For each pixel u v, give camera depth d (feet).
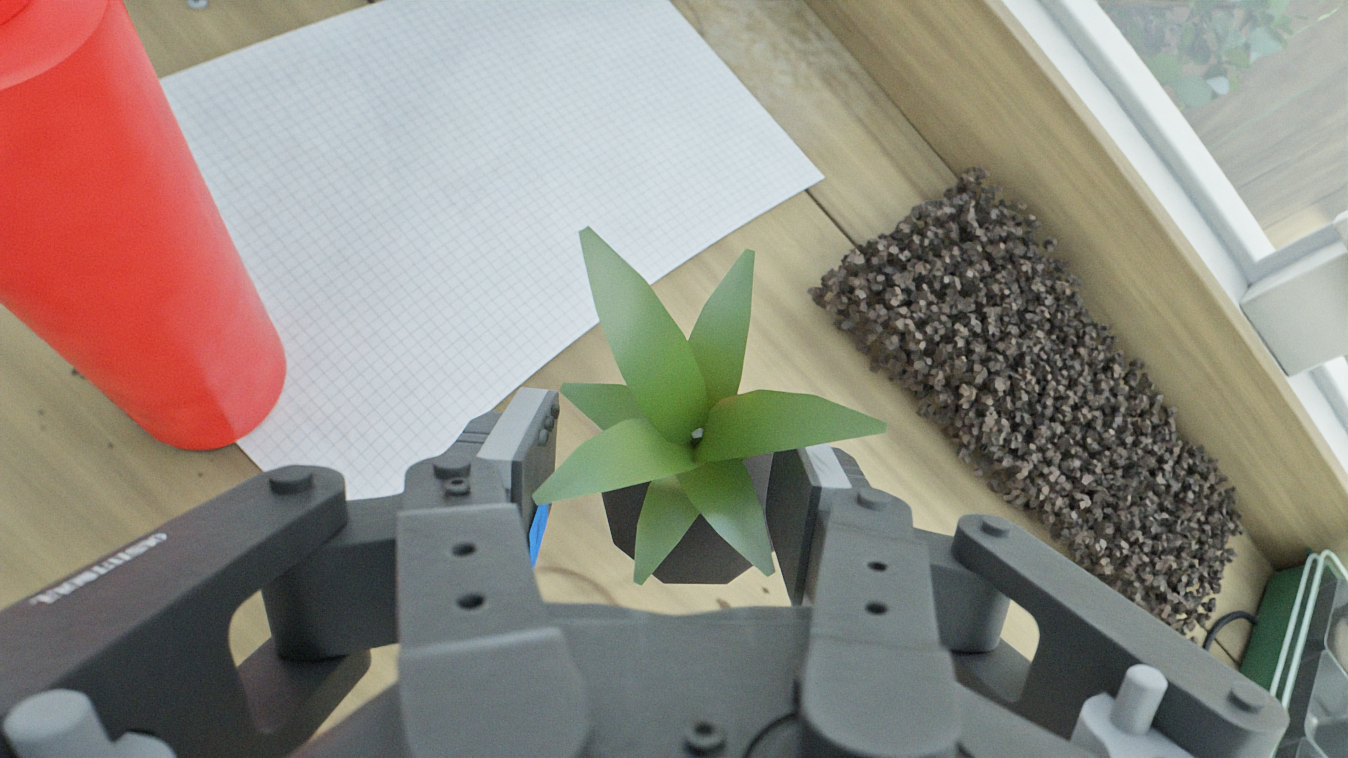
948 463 1.169
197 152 0.257
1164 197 1.390
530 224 0.626
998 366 1.108
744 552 0.332
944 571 0.320
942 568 0.319
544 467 0.265
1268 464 1.670
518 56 0.580
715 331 0.319
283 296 0.366
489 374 0.587
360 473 0.452
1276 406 1.534
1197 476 1.750
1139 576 1.341
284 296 0.367
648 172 0.768
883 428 0.329
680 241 0.812
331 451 0.423
